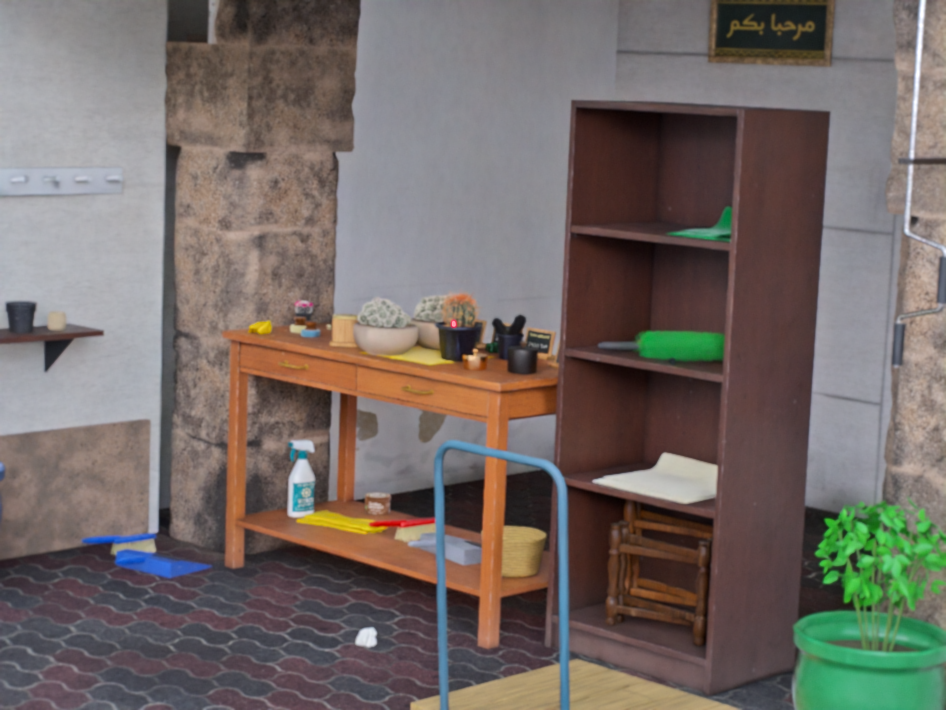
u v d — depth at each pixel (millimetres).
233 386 6866
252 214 6983
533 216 8612
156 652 5949
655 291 6271
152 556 7044
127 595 6553
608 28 8793
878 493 8078
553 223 8706
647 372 6314
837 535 4975
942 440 5093
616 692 5292
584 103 5901
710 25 8459
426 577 6282
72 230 6993
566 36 8613
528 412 6114
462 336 6330
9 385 6895
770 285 5694
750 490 5753
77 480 7111
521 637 6259
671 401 6259
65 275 6996
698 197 6128
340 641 6136
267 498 7172
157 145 7198
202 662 5870
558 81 8614
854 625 5127
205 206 7074
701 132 6103
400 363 6284
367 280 7990
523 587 6194
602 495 6238
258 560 7071
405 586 6804
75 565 6902
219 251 7039
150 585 6692
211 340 7103
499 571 6102
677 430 6251
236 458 6887
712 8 8445
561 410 6054
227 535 6948
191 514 7260
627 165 6121
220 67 6958
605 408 6195
